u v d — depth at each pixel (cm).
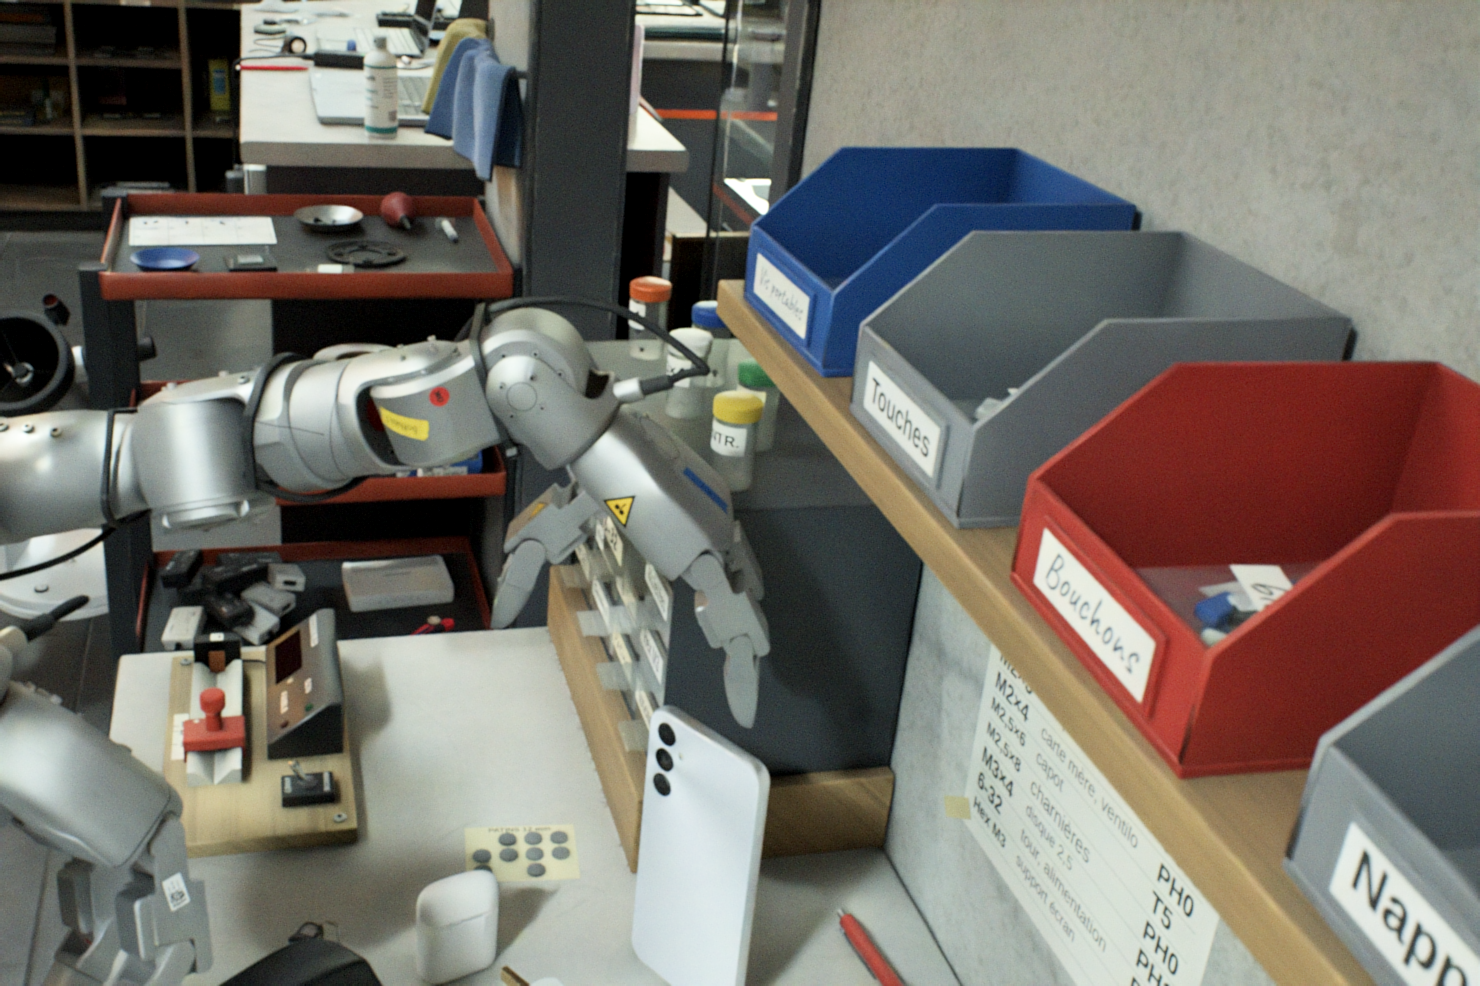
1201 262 58.8
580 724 104.2
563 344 69.3
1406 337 50.1
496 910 81.4
